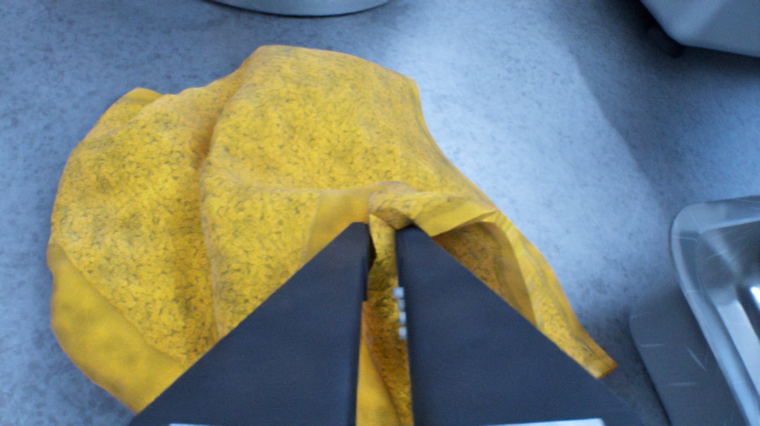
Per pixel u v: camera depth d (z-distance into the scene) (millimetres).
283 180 223
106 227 202
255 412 83
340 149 243
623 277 300
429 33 368
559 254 295
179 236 203
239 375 93
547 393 87
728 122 435
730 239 266
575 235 306
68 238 196
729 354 204
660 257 318
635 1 504
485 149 322
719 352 203
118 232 202
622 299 291
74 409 185
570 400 84
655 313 252
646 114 397
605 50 429
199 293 198
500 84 360
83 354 177
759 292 318
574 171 336
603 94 393
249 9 324
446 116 327
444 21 381
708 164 389
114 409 190
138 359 179
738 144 421
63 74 263
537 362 96
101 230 201
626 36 455
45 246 214
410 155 261
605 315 282
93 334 178
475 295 125
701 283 221
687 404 236
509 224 173
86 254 193
